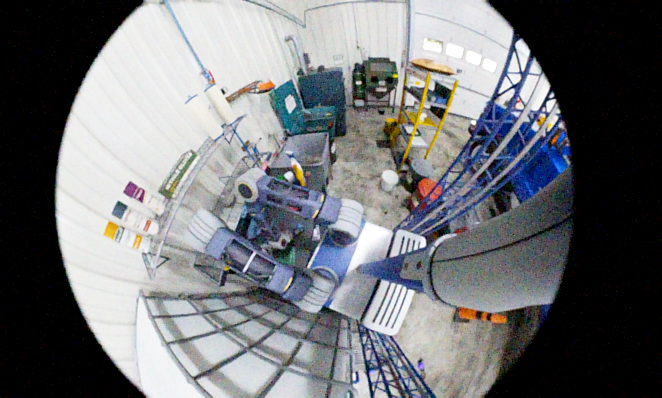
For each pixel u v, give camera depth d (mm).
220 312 446
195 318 296
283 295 274
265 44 889
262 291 1059
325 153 1284
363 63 2253
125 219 165
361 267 412
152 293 260
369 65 2182
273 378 162
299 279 295
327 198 413
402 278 90
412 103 2973
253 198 402
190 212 570
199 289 546
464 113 2329
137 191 224
